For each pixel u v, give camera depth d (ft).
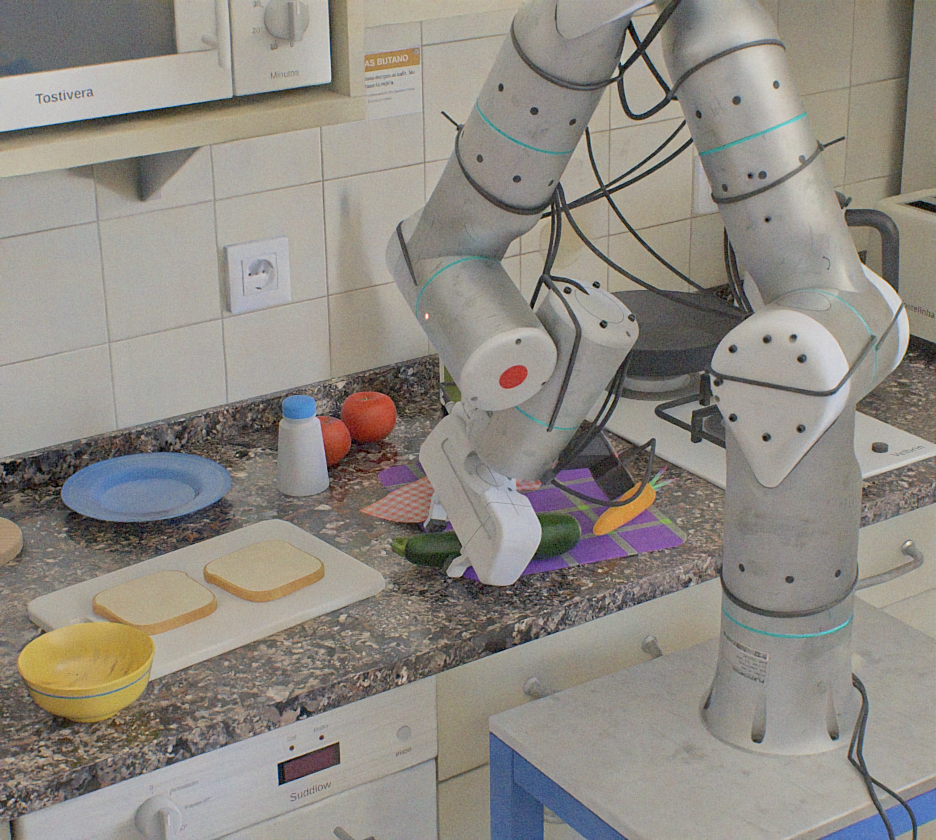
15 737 5.649
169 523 7.031
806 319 5.419
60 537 6.932
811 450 5.496
